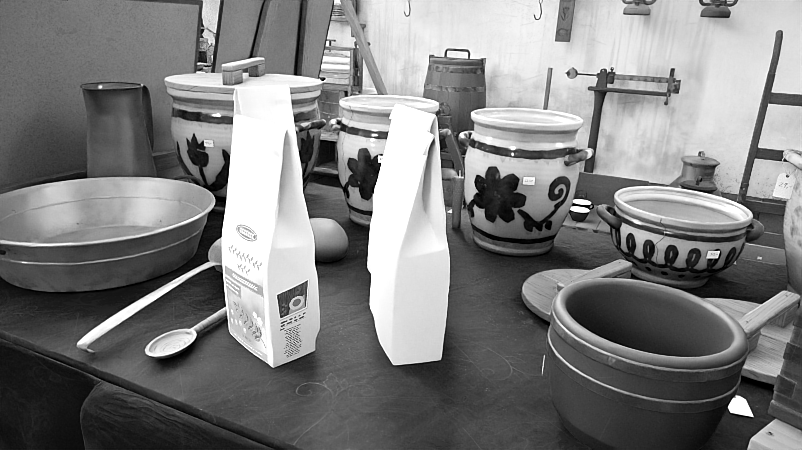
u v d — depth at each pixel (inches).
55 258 29.75
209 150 42.01
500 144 36.67
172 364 25.50
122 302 30.75
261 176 24.25
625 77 130.07
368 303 31.82
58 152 46.45
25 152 43.98
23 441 29.69
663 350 24.40
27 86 42.18
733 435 22.53
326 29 82.34
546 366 26.63
